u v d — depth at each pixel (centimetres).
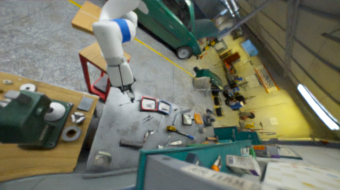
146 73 208.0
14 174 29.9
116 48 27.9
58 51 114.1
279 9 300.3
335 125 301.4
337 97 259.4
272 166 48.3
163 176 13.6
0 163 31.5
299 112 438.0
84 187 30.8
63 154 43.7
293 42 321.9
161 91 218.5
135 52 208.8
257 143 168.3
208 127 131.5
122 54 31.2
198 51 302.4
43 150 39.3
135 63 197.6
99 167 45.2
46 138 37.9
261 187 6.7
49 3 122.7
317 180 32.2
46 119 41.1
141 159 18.8
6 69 78.8
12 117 22.7
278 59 546.8
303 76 363.9
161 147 69.1
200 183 8.9
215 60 769.4
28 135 26.8
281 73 545.0
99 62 66.1
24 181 29.0
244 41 824.0
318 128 376.7
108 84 84.0
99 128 51.9
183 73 317.5
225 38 1008.9
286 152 92.9
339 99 257.4
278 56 515.0
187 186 9.9
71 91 55.8
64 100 51.9
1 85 37.2
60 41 118.9
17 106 23.9
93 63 64.2
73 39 131.8
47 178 32.1
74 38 133.2
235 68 770.9
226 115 459.3
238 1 657.5
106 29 23.0
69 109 50.0
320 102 332.9
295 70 406.0
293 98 471.4
